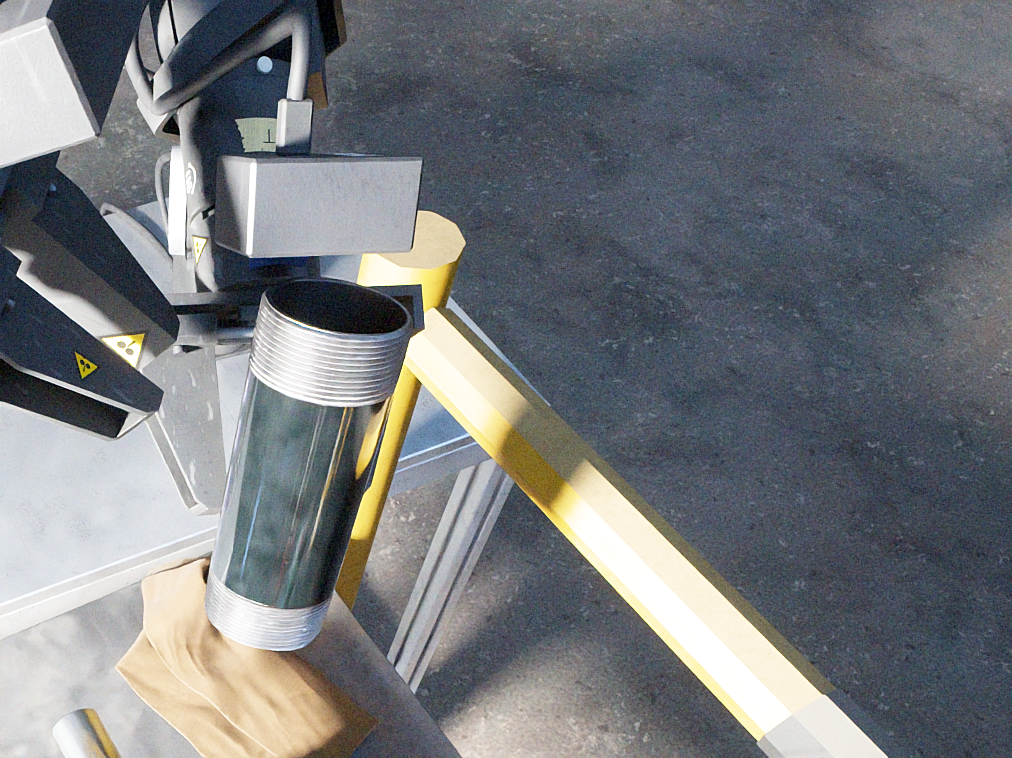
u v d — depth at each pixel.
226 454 0.863
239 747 0.674
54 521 0.827
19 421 0.886
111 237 0.371
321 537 0.408
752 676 0.475
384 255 0.582
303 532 0.404
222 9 0.401
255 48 0.356
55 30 0.242
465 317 0.947
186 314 0.415
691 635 0.496
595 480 0.532
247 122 0.405
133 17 0.285
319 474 0.385
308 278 0.386
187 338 0.416
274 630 0.442
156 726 0.685
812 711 0.460
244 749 0.673
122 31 0.277
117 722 0.687
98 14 0.264
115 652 0.716
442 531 1.065
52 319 0.339
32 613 0.816
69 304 0.374
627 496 0.526
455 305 0.956
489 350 0.588
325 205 0.347
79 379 0.340
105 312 0.374
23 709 0.693
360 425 0.374
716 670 0.489
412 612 1.198
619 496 0.524
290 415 0.371
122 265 0.371
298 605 0.433
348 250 0.357
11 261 0.324
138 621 0.730
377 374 0.360
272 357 0.366
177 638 0.699
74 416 0.365
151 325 0.376
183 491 0.449
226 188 0.365
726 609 0.488
